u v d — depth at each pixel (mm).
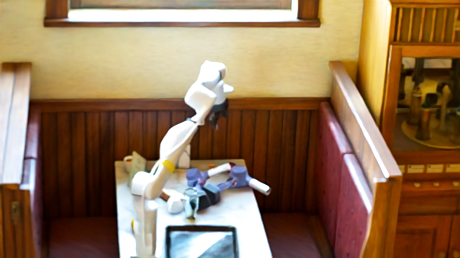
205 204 4955
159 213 4930
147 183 4472
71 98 5201
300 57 5310
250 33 5218
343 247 4876
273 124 5425
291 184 5578
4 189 4054
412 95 5283
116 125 5290
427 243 5246
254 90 5340
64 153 5304
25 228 4146
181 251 4658
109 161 5360
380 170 4493
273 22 5166
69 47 5098
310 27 5209
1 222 4119
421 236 5225
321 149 5312
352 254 4712
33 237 4169
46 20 4984
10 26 5010
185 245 4702
